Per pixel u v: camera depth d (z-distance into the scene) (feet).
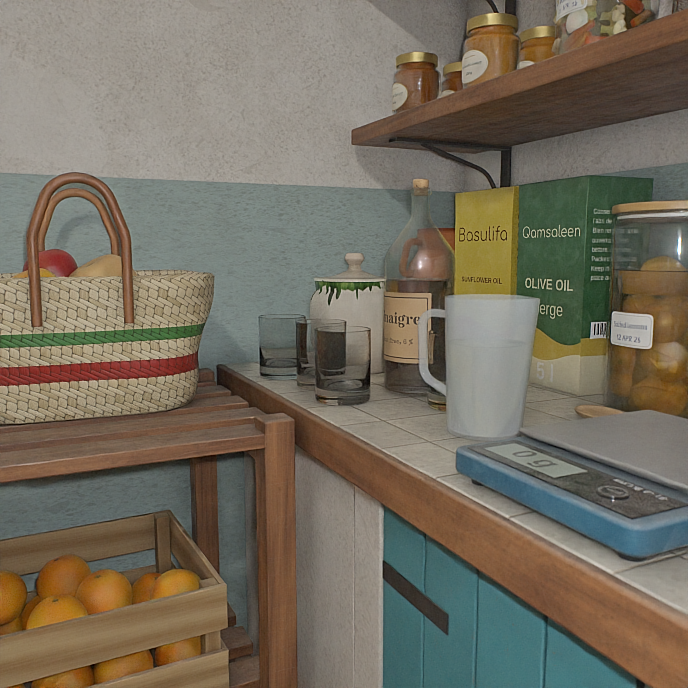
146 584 3.532
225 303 3.982
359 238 4.306
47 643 2.609
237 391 3.619
